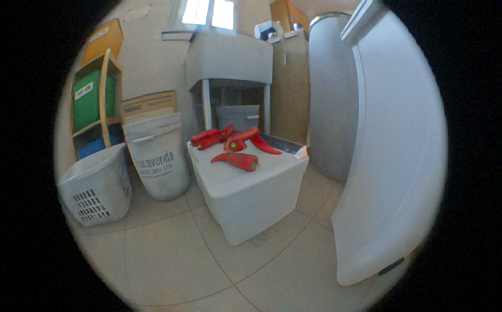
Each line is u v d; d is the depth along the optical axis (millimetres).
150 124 326
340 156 486
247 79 682
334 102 441
